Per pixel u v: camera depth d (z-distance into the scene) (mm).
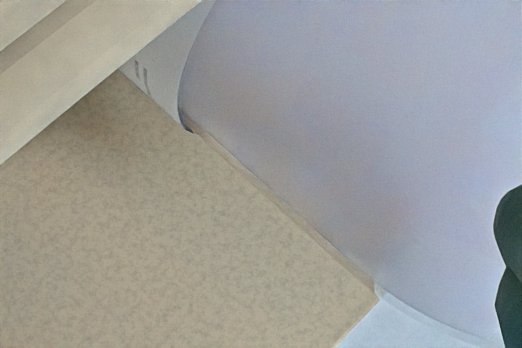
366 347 361
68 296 258
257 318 260
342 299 265
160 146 280
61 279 260
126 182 274
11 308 255
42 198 270
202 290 262
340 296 265
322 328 261
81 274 261
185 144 281
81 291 259
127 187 273
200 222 271
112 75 288
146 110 284
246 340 257
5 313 255
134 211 270
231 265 266
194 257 266
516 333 59
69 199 270
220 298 262
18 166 273
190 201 273
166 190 274
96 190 272
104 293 259
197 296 261
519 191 60
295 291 265
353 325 263
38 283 259
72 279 260
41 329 254
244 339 257
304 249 270
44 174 273
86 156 276
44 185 271
